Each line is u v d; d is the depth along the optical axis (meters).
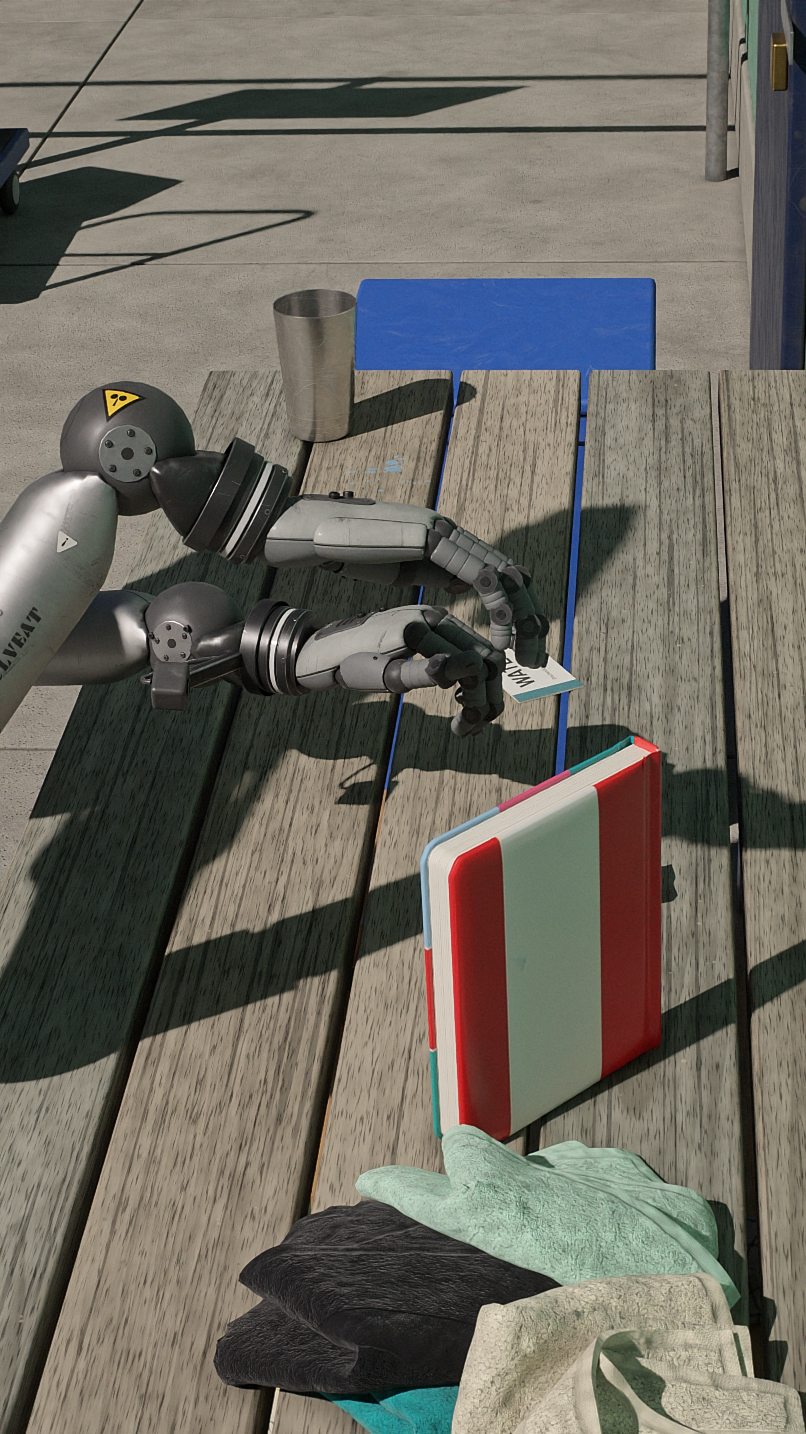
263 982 1.706
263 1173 1.535
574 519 3.063
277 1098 1.597
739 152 5.769
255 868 1.827
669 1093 1.588
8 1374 1.394
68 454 1.451
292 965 1.722
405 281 3.341
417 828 1.866
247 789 1.922
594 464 2.416
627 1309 1.350
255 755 1.966
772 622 2.126
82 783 1.938
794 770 1.919
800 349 3.435
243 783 1.930
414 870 1.818
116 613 1.849
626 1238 1.396
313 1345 1.342
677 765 1.931
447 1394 1.324
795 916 1.751
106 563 1.462
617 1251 1.389
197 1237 1.486
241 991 1.698
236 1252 1.474
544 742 1.968
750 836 1.841
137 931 1.763
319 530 1.458
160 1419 1.361
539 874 1.488
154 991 1.703
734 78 6.163
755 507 2.321
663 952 1.720
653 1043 1.626
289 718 2.014
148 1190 1.524
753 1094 1.603
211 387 2.615
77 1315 1.433
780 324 3.458
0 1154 1.558
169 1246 1.480
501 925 1.480
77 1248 1.521
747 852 1.824
